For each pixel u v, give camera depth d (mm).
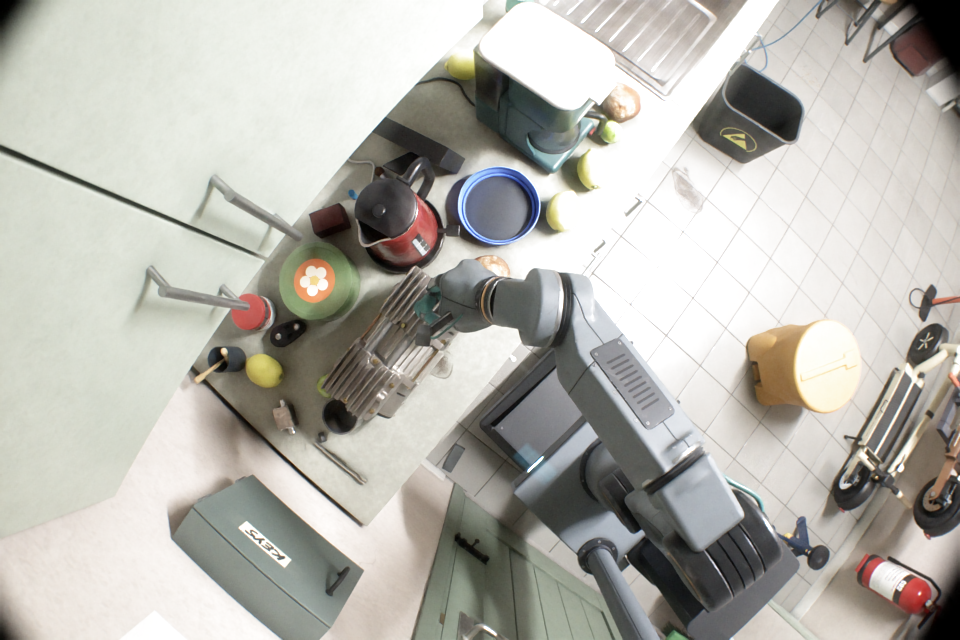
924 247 1880
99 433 426
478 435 1967
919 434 1468
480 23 1117
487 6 1118
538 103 815
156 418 530
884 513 1715
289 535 721
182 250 386
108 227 286
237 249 471
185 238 379
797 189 1936
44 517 394
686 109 1081
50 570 384
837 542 1849
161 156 291
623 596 736
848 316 1898
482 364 1081
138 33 203
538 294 492
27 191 203
